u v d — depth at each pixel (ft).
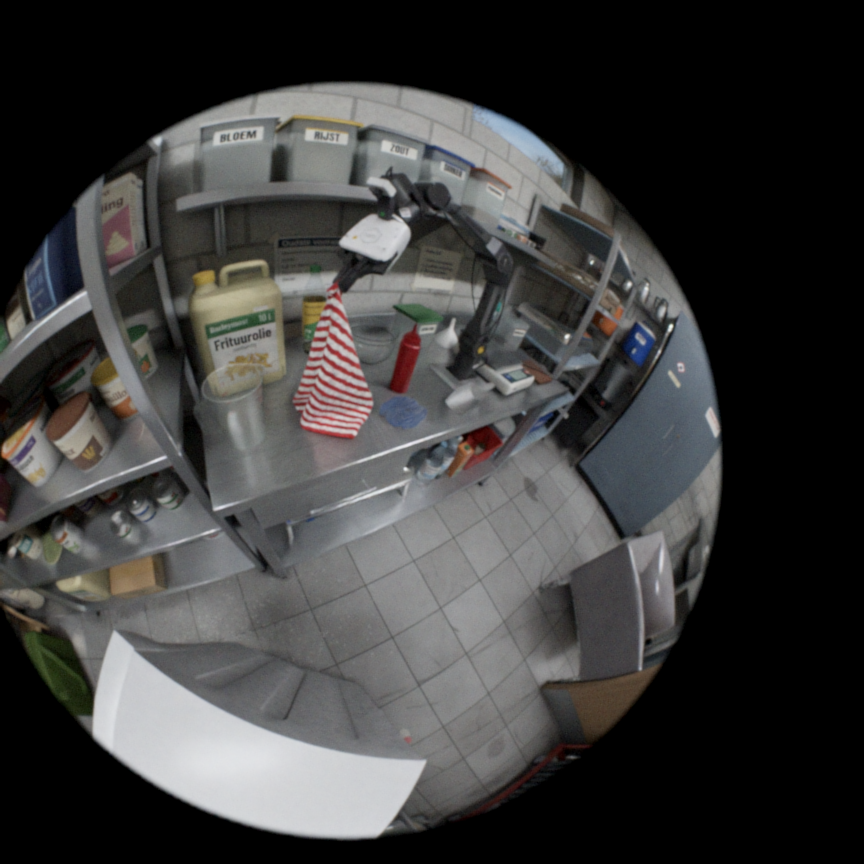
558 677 2.769
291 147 0.841
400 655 3.344
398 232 1.082
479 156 1.362
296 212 1.744
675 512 3.134
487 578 4.182
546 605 3.793
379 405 2.236
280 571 3.523
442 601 3.916
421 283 2.973
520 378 2.561
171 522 2.295
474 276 3.135
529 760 1.543
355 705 1.826
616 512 4.760
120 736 0.434
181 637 3.062
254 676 1.783
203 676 1.235
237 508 1.610
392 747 0.932
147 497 2.175
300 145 0.831
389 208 0.979
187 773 0.457
